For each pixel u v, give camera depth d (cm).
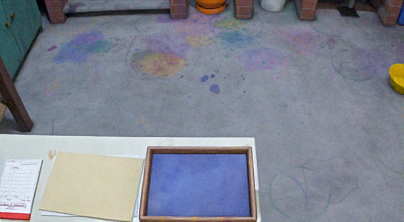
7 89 162.6
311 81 213.0
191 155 72.1
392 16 248.7
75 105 200.2
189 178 68.6
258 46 234.2
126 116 194.9
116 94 205.8
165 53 229.4
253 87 209.4
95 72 218.2
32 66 223.2
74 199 67.0
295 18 256.3
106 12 262.1
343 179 168.6
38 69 221.1
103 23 252.6
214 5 251.2
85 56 228.5
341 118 194.0
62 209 65.5
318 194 163.6
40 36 244.7
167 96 204.7
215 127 190.1
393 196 161.2
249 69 219.5
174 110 197.8
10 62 201.4
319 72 218.3
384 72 219.4
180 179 68.4
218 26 248.5
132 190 68.7
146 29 246.7
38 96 205.1
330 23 253.3
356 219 154.3
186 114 195.9
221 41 237.4
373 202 159.7
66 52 231.7
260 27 248.1
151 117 194.5
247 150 71.9
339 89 208.8
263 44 235.6
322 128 189.5
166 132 187.9
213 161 71.1
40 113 196.2
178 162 71.0
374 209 157.2
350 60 226.4
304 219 155.4
